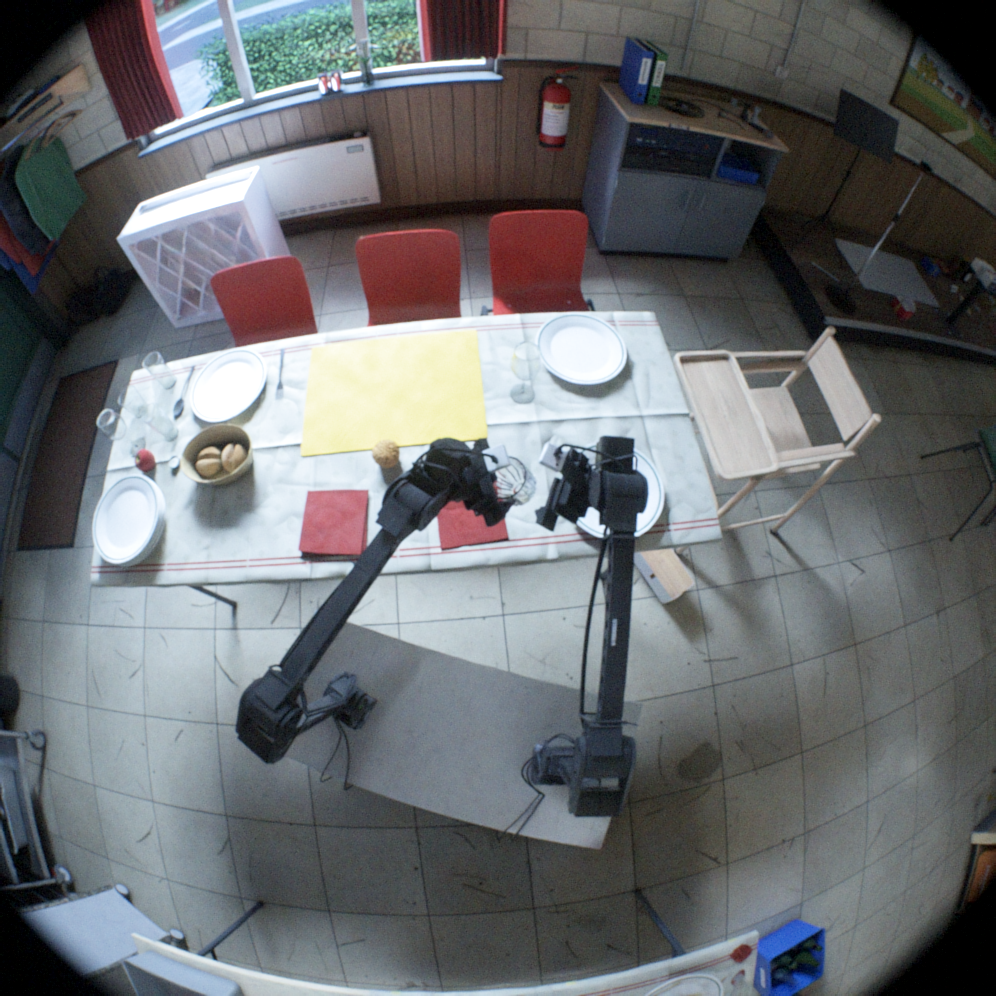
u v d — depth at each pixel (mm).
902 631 1778
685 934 1313
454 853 1493
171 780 1526
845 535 1968
